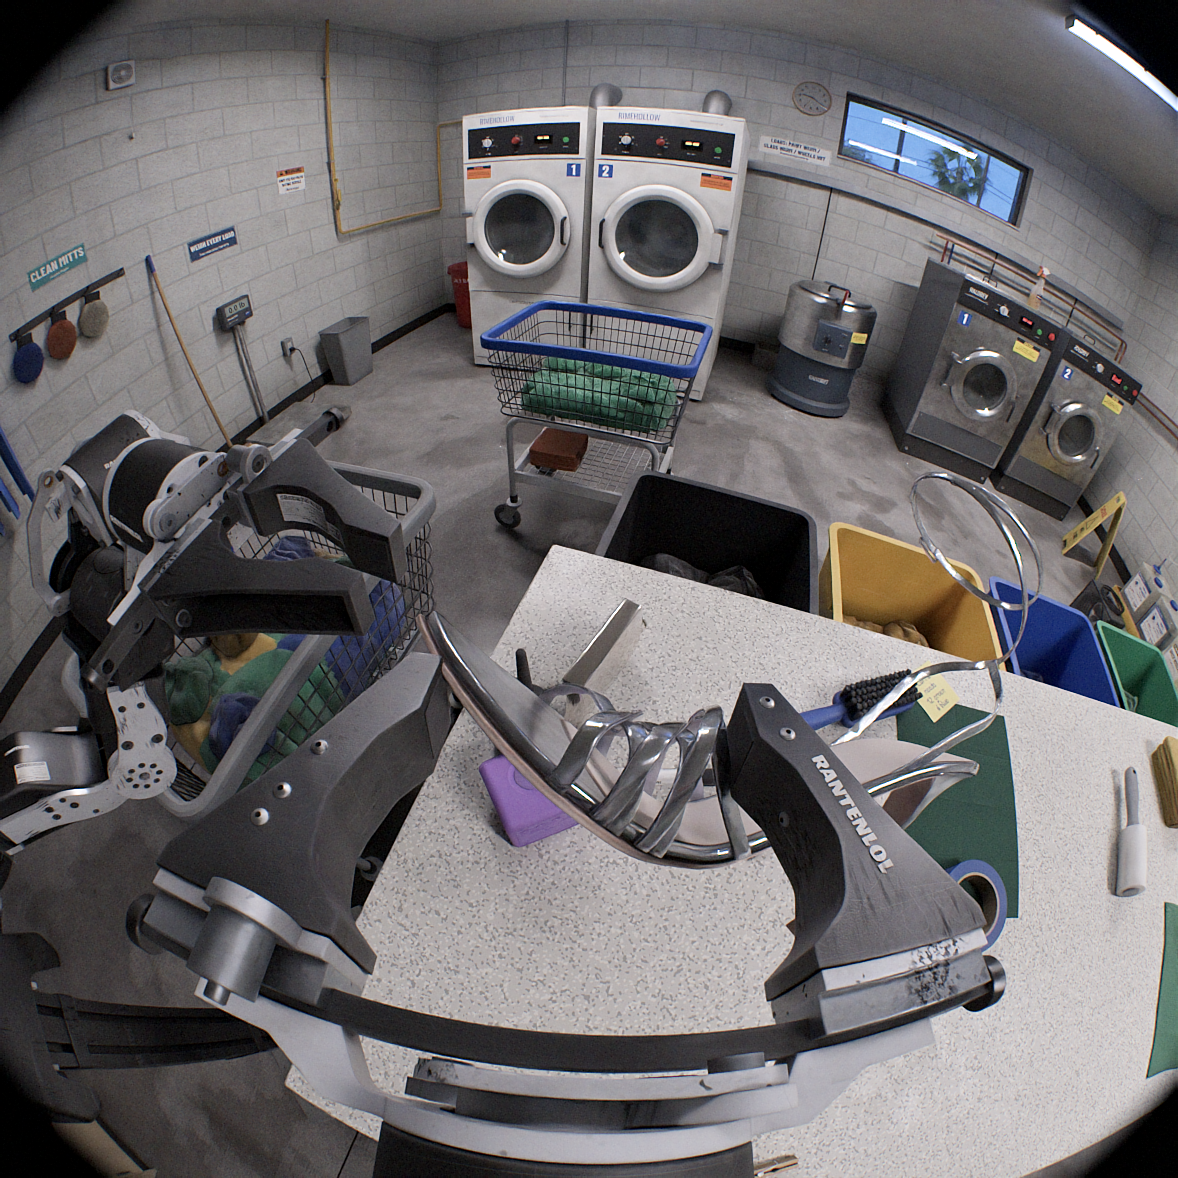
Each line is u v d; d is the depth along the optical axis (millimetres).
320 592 140
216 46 797
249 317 2131
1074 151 1213
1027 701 535
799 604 898
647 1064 51
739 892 396
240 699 666
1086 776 439
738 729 123
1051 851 377
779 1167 187
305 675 601
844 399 2993
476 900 383
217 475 161
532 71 2307
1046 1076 172
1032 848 386
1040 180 1588
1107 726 491
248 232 1872
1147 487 1909
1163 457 1709
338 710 747
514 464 1813
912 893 69
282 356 2609
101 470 148
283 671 573
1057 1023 217
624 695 542
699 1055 52
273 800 77
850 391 3417
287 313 2488
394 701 107
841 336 2480
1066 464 2213
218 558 139
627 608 504
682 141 1767
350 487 173
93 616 173
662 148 1827
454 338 3694
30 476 1144
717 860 129
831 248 2847
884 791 138
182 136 1068
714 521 1101
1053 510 2533
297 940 54
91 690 181
